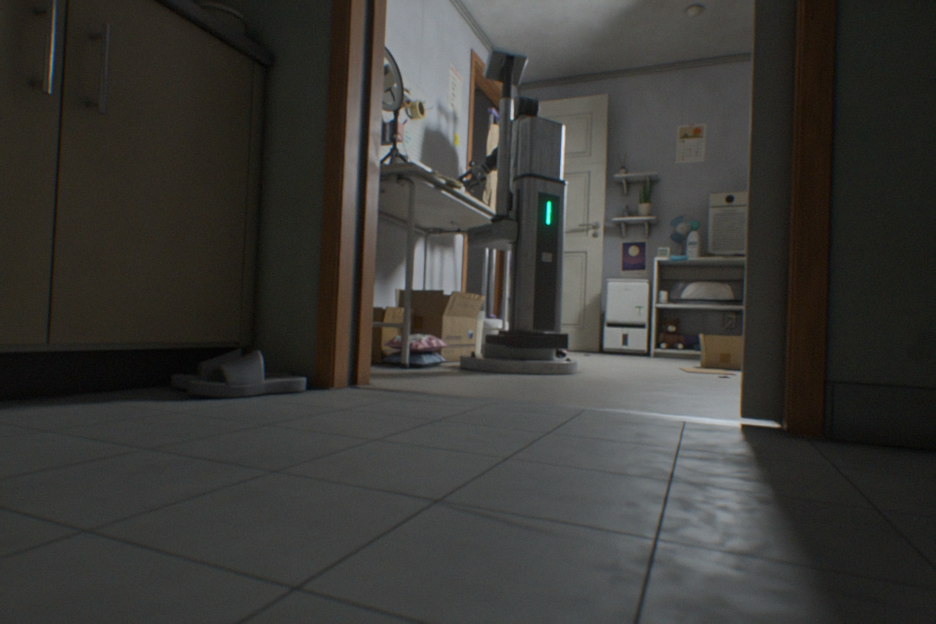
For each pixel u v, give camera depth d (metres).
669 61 4.315
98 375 1.144
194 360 1.356
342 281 1.367
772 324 1.042
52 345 1.025
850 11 0.960
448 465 0.667
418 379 1.684
